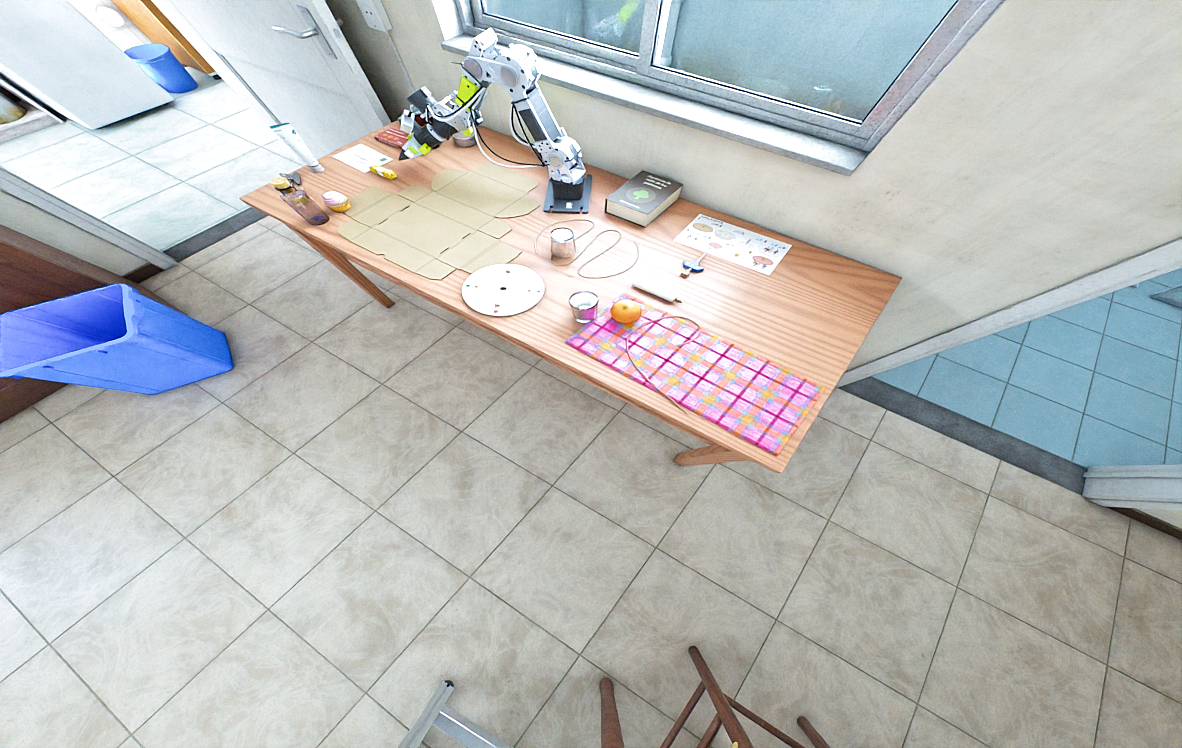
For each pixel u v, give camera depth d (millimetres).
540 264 988
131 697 1103
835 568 1287
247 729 1073
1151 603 1249
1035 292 854
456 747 1060
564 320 902
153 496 1372
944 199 782
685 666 1154
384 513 1354
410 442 1480
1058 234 735
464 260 988
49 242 1537
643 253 1011
